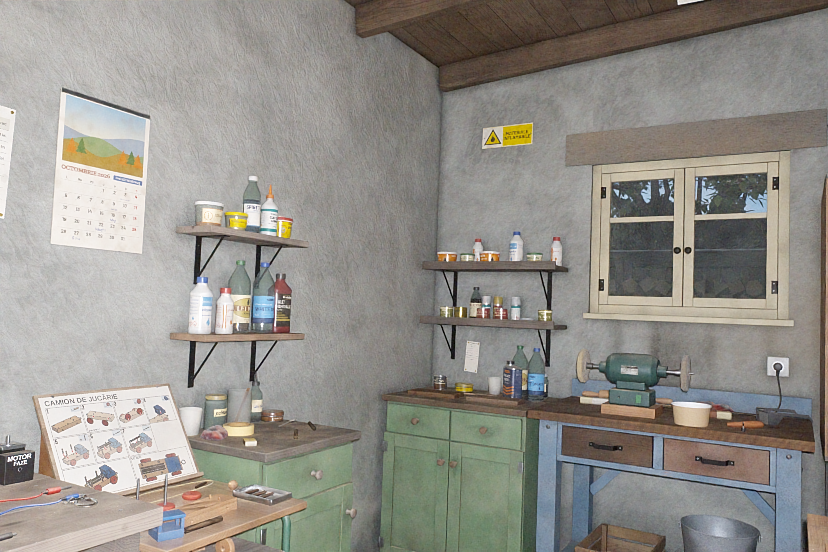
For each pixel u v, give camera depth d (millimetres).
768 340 2989
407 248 3581
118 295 2060
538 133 3603
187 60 2286
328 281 2981
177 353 2258
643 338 3260
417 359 3683
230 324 2293
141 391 2040
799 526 2355
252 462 2022
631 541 3226
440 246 3860
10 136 1774
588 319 3401
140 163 2122
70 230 1920
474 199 3770
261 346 2611
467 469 3083
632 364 2792
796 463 2372
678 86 3255
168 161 2220
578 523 3268
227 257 2453
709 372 3101
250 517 1695
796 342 2933
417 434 3218
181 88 2265
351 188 3129
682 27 3204
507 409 2978
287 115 2735
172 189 2235
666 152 3257
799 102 2989
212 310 2392
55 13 1880
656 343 3228
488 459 3026
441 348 3814
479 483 3049
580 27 3411
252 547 1852
